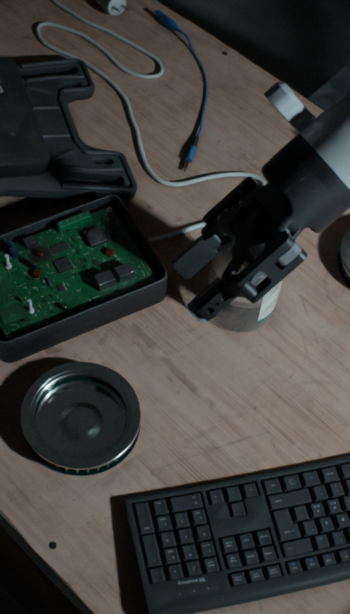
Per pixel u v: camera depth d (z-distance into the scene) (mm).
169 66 1319
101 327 1042
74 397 983
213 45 1355
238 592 844
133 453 950
